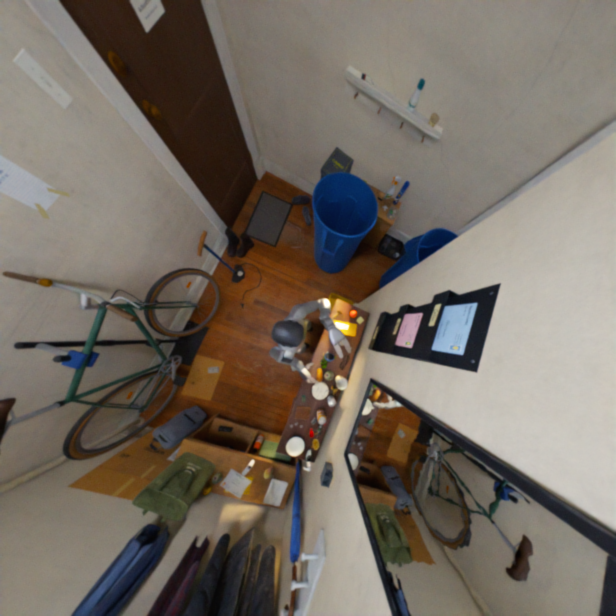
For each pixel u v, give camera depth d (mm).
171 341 1476
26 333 760
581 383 227
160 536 835
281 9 910
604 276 244
